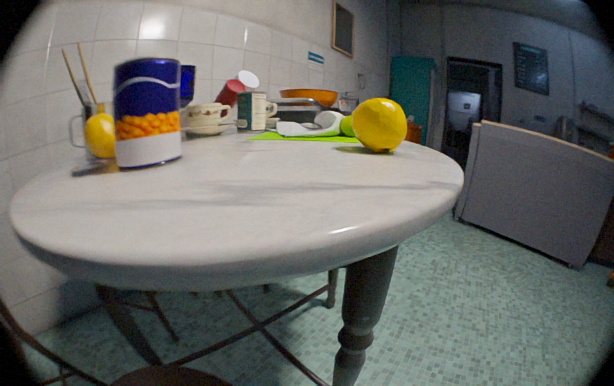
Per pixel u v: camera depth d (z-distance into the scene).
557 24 1.153
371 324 0.234
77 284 0.563
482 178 1.435
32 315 0.311
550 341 0.452
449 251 1.291
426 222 0.119
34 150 0.355
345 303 0.240
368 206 0.110
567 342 0.386
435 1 2.342
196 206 0.101
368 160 0.222
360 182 0.148
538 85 1.926
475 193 1.506
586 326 0.385
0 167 0.220
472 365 0.518
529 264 1.035
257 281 0.078
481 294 0.882
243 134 0.467
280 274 0.080
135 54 0.589
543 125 2.094
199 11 0.716
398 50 3.010
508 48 2.012
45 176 0.160
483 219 1.478
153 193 0.116
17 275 0.286
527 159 1.103
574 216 0.828
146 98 0.149
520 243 1.302
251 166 0.181
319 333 0.761
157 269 0.064
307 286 1.026
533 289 0.811
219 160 0.204
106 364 0.405
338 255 0.088
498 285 0.918
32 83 0.258
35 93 0.288
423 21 2.660
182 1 0.624
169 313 0.754
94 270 0.058
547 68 1.690
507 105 2.407
